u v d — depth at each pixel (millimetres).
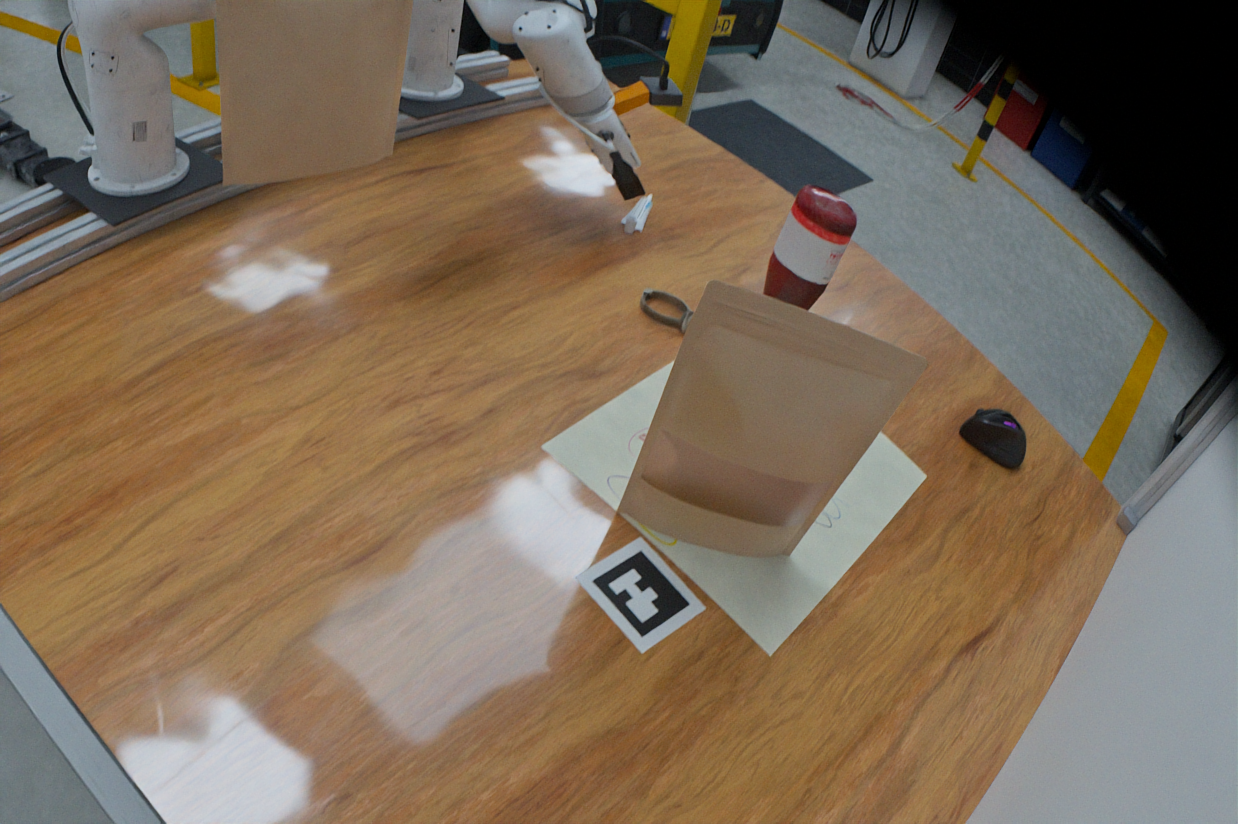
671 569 821
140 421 871
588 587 811
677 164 1090
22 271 920
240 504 835
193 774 749
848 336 561
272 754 755
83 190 953
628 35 2113
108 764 1375
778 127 2562
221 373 893
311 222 989
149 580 808
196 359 900
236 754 754
